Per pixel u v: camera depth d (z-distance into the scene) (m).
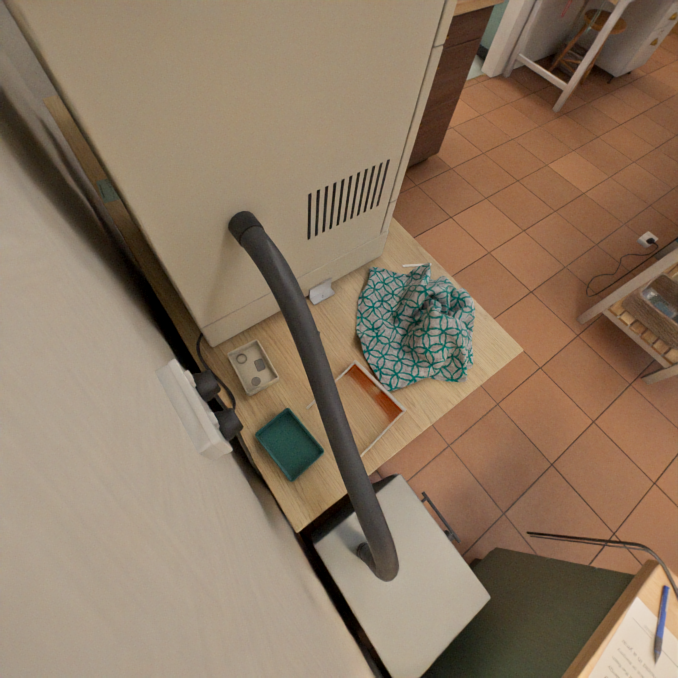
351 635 0.891
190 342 0.722
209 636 0.152
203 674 0.130
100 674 0.086
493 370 0.756
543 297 1.937
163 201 0.392
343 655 0.528
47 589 0.085
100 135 0.306
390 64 0.435
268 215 0.510
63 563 0.095
